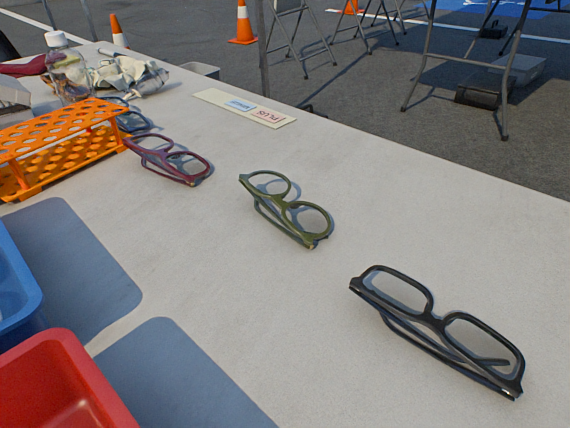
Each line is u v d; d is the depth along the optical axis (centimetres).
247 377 29.5
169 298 36.0
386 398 27.8
